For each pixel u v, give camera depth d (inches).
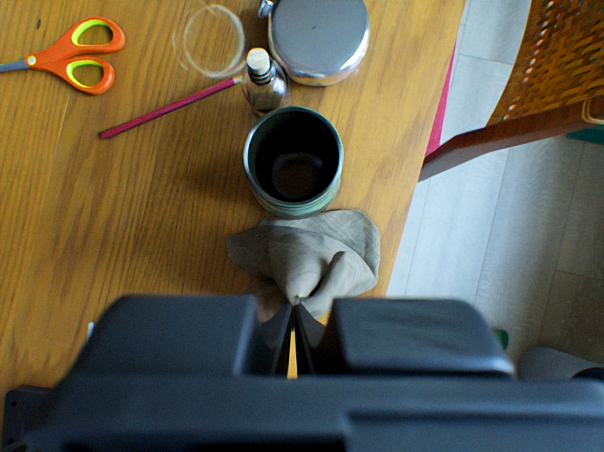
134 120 12.29
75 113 12.67
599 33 13.14
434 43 12.04
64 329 12.86
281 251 7.81
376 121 12.18
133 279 12.70
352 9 11.06
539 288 41.15
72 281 12.81
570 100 13.10
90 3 12.56
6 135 12.81
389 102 12.15
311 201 8.40
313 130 9.70
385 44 12.11
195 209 12.54
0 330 12.97
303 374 3.50
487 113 41.01
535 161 40.87
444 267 41.61
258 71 8.49
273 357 2.85
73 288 12.81
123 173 12.63
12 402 12.62
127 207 12.65
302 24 11.14
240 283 12.52
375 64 12.14
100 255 12.74
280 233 9.54
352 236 11.97
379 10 12.10
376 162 12.21
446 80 23.84
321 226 12.00
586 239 40.79
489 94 40.95
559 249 41.00
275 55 11.41
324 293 6.17
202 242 12.55
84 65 12.62
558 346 41.19
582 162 40.63
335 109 12.24
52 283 12.84
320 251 7.71
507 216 41.15
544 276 41.10
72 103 12.67
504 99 16.52
